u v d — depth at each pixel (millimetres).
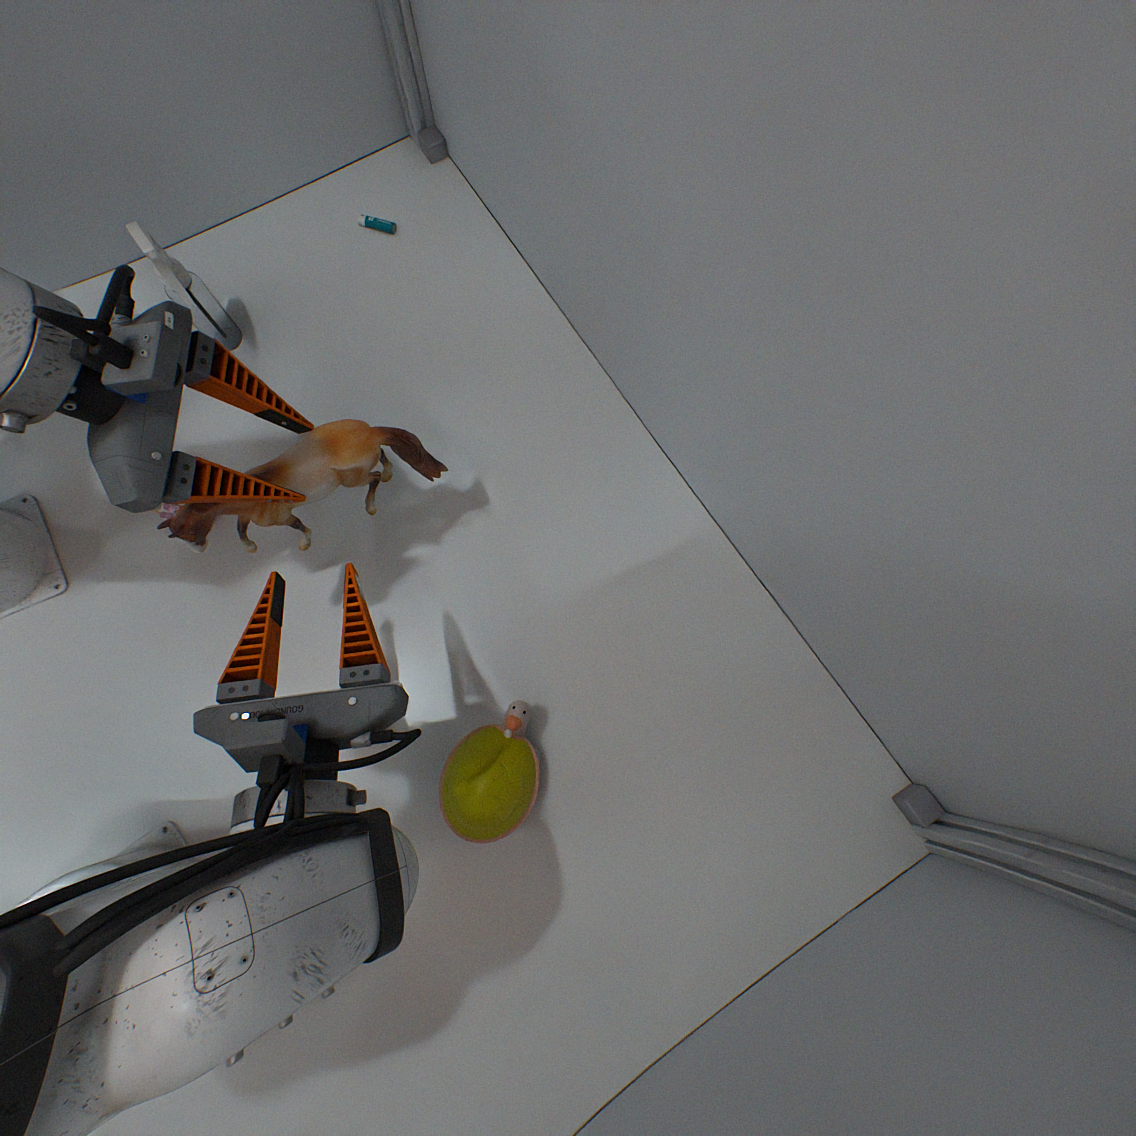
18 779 673
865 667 620
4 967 262
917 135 309
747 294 474
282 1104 599
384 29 769
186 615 716
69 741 682
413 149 889
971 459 375
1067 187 274
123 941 286
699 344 569
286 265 839
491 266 838
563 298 793
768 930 630
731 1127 485
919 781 650
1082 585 359
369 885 361
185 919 285
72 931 266
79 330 341
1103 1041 410
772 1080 497
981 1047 432
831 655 669
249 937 290
